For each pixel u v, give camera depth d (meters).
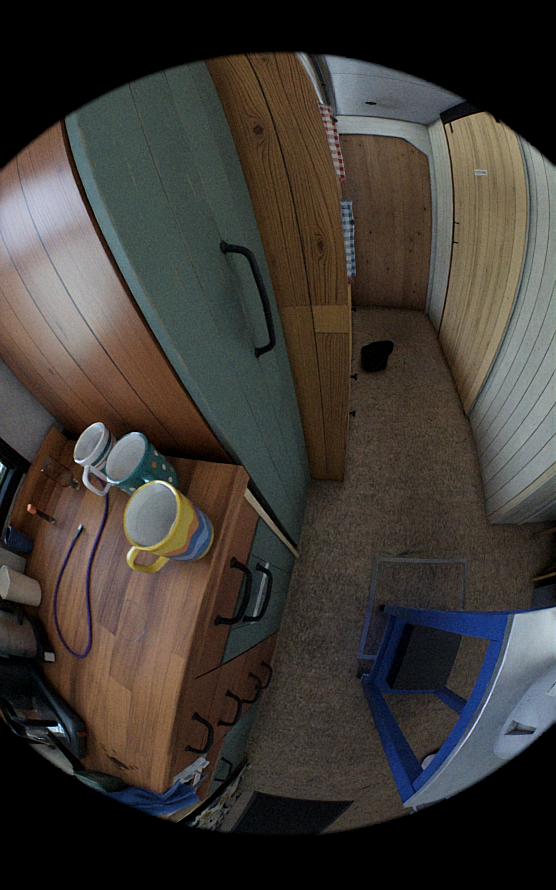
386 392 1.544
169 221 0.162
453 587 0.828
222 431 0.341
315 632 0.876
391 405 1.477
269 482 0.564
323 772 0.348
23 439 0.382
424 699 0.533
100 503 0.373
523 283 0.511
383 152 0.797
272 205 0.330
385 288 1.992
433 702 0.503
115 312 0.185
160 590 0.272
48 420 0.458
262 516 0.534
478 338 1.041
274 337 0.389
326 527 1.150
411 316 2.038
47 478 0.447
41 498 0.419
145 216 0.133
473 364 1.151
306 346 0.633
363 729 0.513
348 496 1.215
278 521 0.698
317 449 1.057
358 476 1.264
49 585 0.284
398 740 0.182
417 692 0.473
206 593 0.269
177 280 0.203
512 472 0.775
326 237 0.374
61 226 0.091
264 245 0.414
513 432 0.786
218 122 0.124
